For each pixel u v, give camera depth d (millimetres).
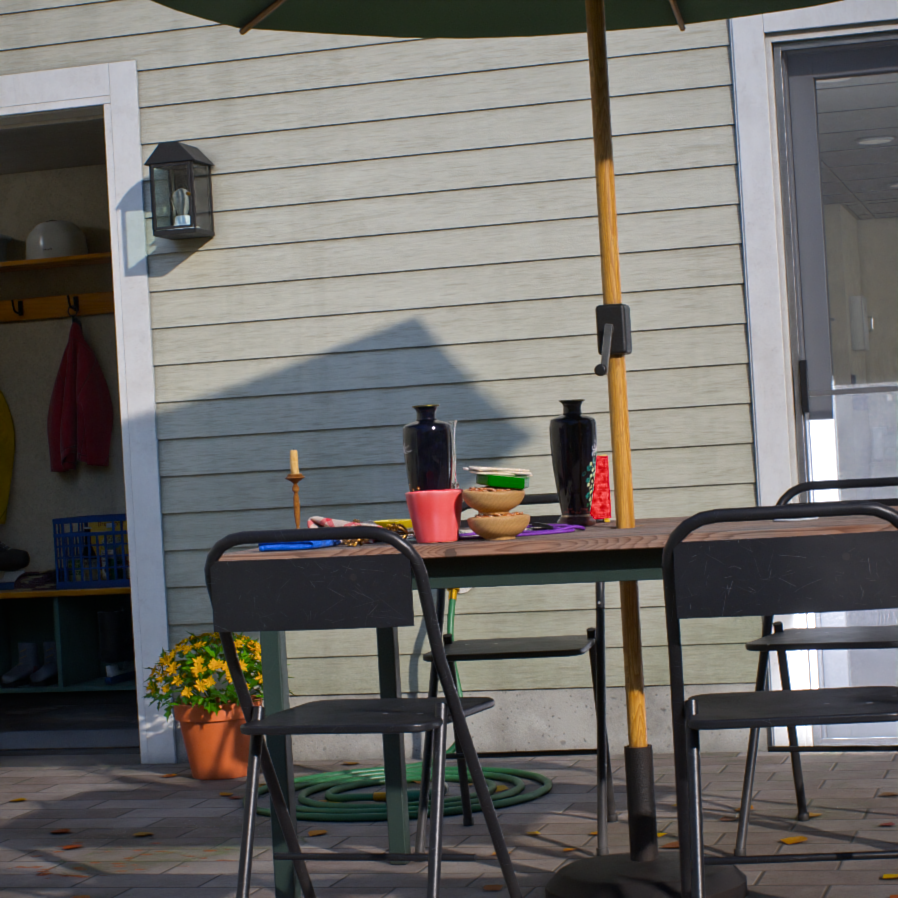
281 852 3921
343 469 6625
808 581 3392
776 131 6272
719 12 5318
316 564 3642
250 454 6701
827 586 3390
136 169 6779
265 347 6683
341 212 6615
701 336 6328
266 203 6675
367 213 6593
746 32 6265
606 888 4207
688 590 3432
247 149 6693
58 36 6856
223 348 6720
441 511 4069
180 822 5623
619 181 6387
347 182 6608
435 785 3688
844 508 3381
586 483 4501
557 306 6441
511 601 6485
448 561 4079
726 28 6296
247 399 6705
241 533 3687
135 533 6794
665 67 6346
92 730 7725
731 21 6280
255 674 6383
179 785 6291
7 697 8772
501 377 6484
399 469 6577
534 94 6449
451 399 6529
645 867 4291
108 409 8950
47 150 8502
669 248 6345
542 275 6451
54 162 8836
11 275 9090
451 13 5190
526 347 6468
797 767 5069
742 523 4171
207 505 6739
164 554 6783
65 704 8704
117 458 8971
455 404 6525
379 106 6577
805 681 6262
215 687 6740
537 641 5099
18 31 6894
